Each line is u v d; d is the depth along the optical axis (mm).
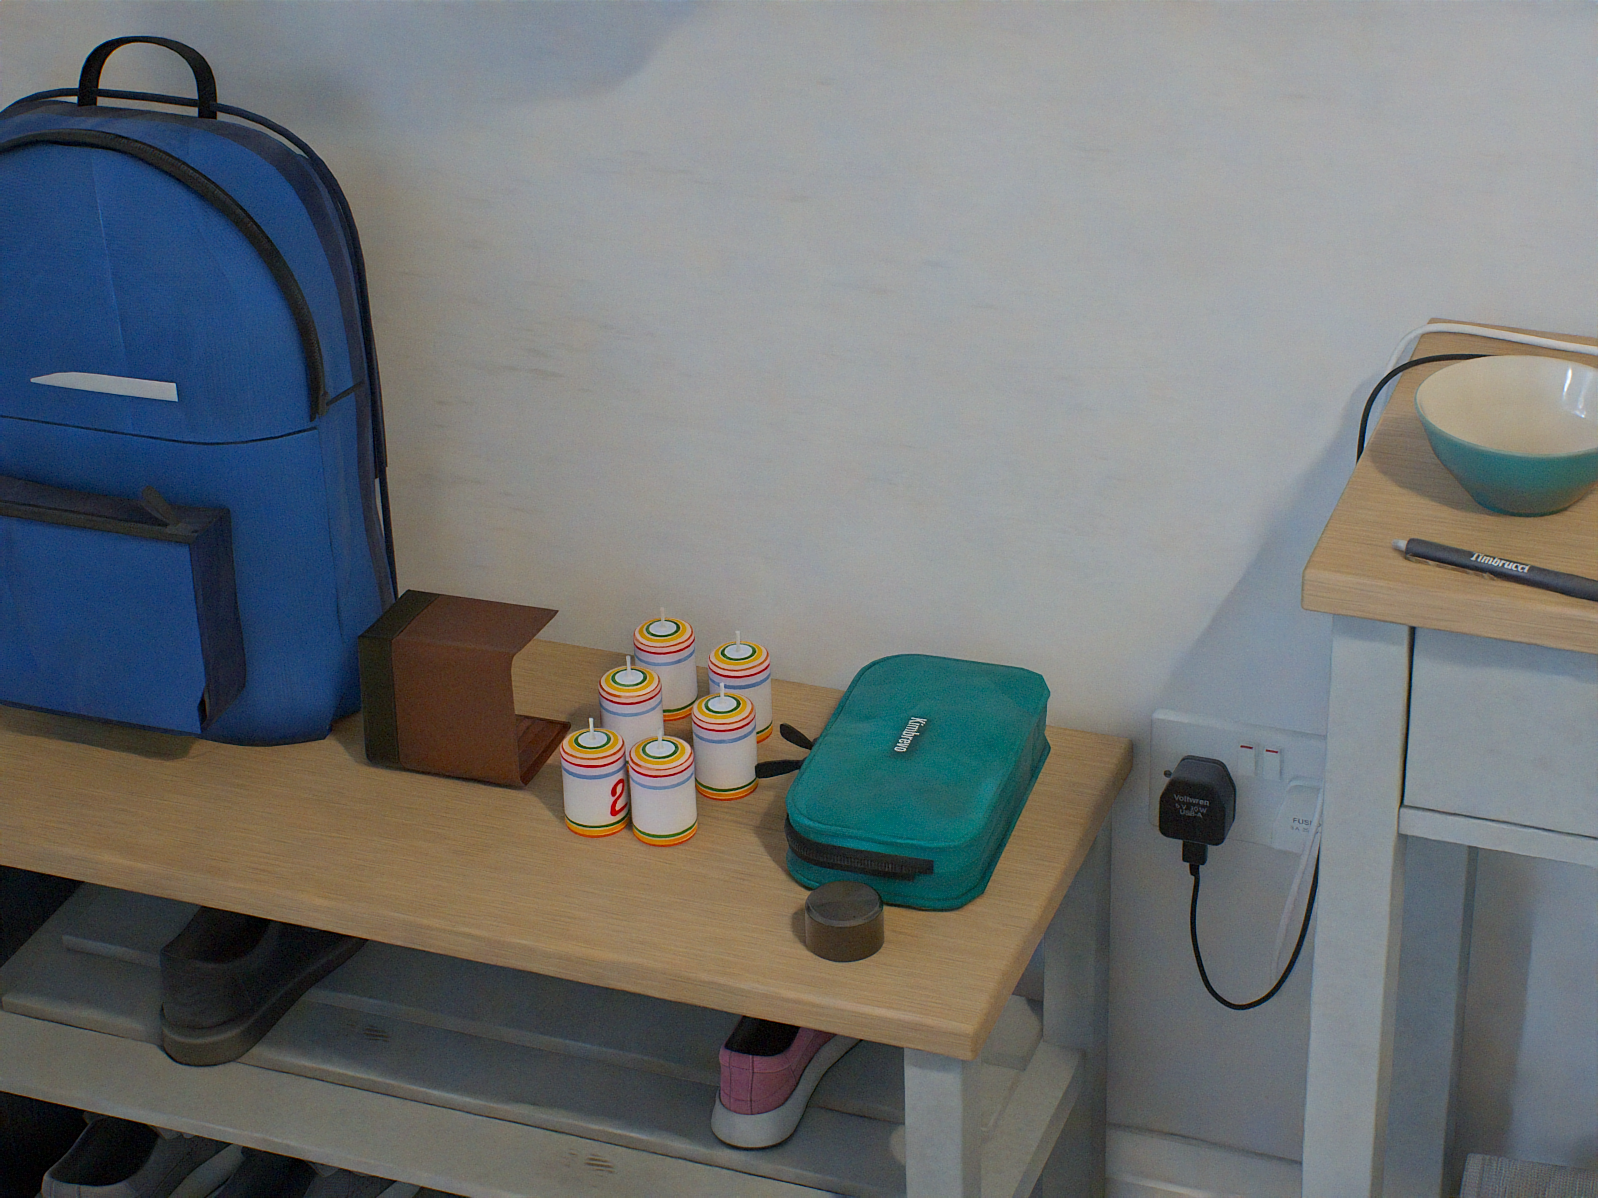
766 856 2089
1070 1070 2259
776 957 1997
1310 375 2053
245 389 2086
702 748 2130
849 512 2217
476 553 2341
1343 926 1837
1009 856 2082
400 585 2378
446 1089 2241
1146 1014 2324
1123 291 2071
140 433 2110
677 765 2076
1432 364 1929
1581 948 2176
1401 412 1878
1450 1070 2180
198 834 2128
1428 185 1970
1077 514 2157
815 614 2265
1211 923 2269
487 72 2157
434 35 2158
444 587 2365
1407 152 1965
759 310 2169
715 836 2110
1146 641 2183
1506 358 1815
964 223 2088
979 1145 2026
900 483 2193
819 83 2078
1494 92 1929
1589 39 1895
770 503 2235
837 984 1972
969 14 2021
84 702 2173
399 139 2204
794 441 2206
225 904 2092
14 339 2101
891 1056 2258
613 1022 2299
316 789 2170
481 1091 2238
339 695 2209
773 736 2210
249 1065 2270
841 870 2035
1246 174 2007
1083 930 2232
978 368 2132
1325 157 1984
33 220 2072
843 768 2075
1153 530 2143
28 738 2234
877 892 2003
